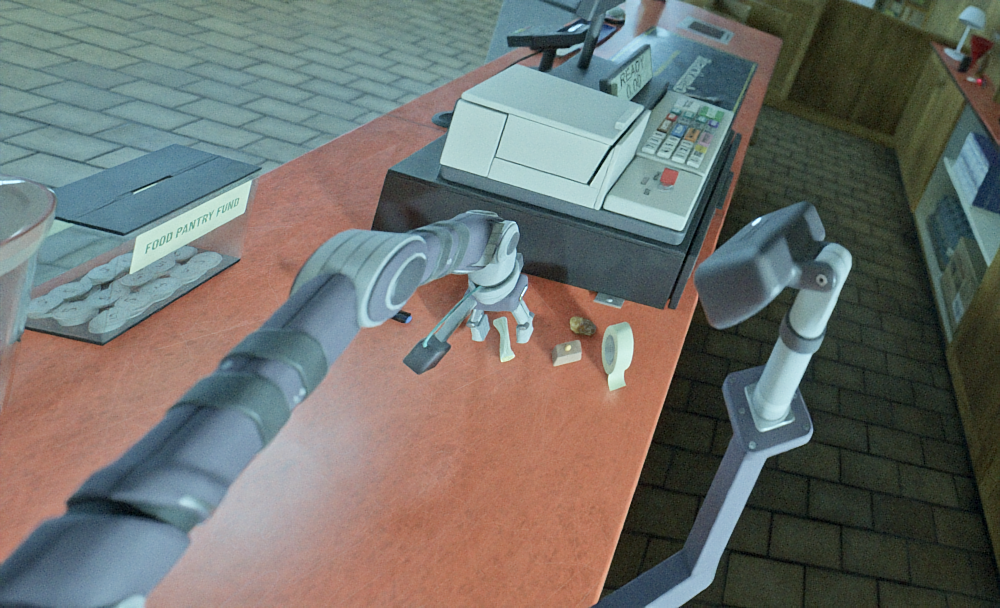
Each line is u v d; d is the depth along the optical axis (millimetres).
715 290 355
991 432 1615
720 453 1473
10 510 396
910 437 1754
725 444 1500
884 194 3208
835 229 2672
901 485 1592
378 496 482
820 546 1361
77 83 1740
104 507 237
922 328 2258
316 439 501
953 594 1380
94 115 1660
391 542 458
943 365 2110
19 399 449
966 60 3156
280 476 469
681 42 1787
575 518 523
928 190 2900
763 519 1366
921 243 2673
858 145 3710
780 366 379
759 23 2706
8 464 416
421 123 944
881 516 1488
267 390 290
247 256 625
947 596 1371
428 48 2721
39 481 414
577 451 576
